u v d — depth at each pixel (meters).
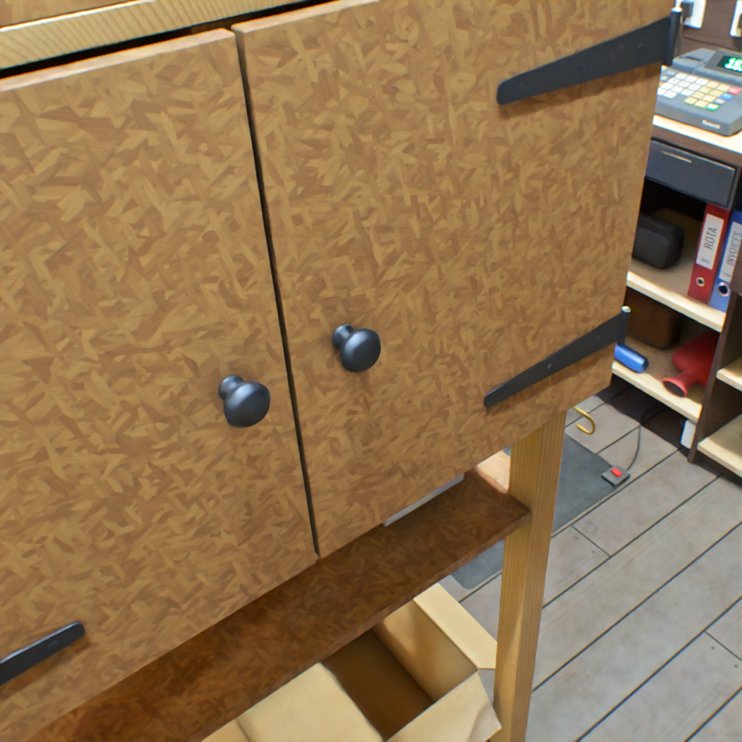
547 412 0.828
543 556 1.085
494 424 0.777
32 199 0.409
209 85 0.437
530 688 1.298
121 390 0.497
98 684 0.613
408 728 1.226
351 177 0.526
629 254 0.778
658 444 2.312
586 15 0.586
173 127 0.436
